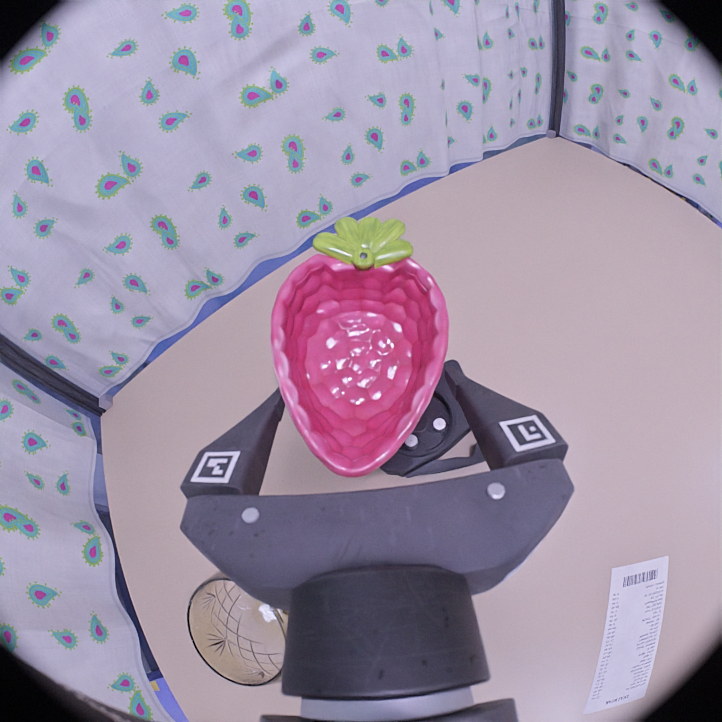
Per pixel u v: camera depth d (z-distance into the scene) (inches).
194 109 9.08
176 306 14.85
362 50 10.07
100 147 7.71
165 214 11.49
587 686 3.61
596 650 4.32
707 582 3.57
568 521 7.09
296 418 6.25
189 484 4.00
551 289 11.61
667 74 7.17
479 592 2.76
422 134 15.84
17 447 7.85
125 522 10.33
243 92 9.55
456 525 2.88
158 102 8.03
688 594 3.79
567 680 4.06
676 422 7.15
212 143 10.72
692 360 7.90
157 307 14.20
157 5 4.42
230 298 65.13
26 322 9.33
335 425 7.41
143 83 6.96
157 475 11.36
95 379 14.34
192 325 63.98
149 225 11.79
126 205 10.37
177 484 10.92
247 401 12.32
